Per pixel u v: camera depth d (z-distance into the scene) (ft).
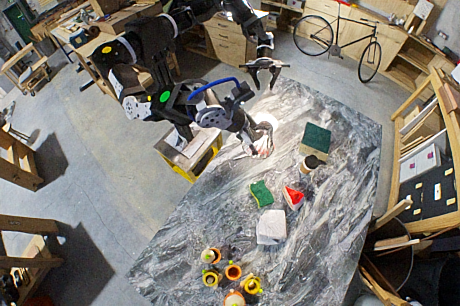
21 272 2.207
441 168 2.544
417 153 3.734
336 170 2.386
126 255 3.483
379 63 6.739
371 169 2.369
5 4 6.826
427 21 4.752
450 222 1.616
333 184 2.270
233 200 2.188
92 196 4.268
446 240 3.049
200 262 1.764
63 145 5.245
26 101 7.104
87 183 4.481
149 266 1.695
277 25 9.830
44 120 6.040
